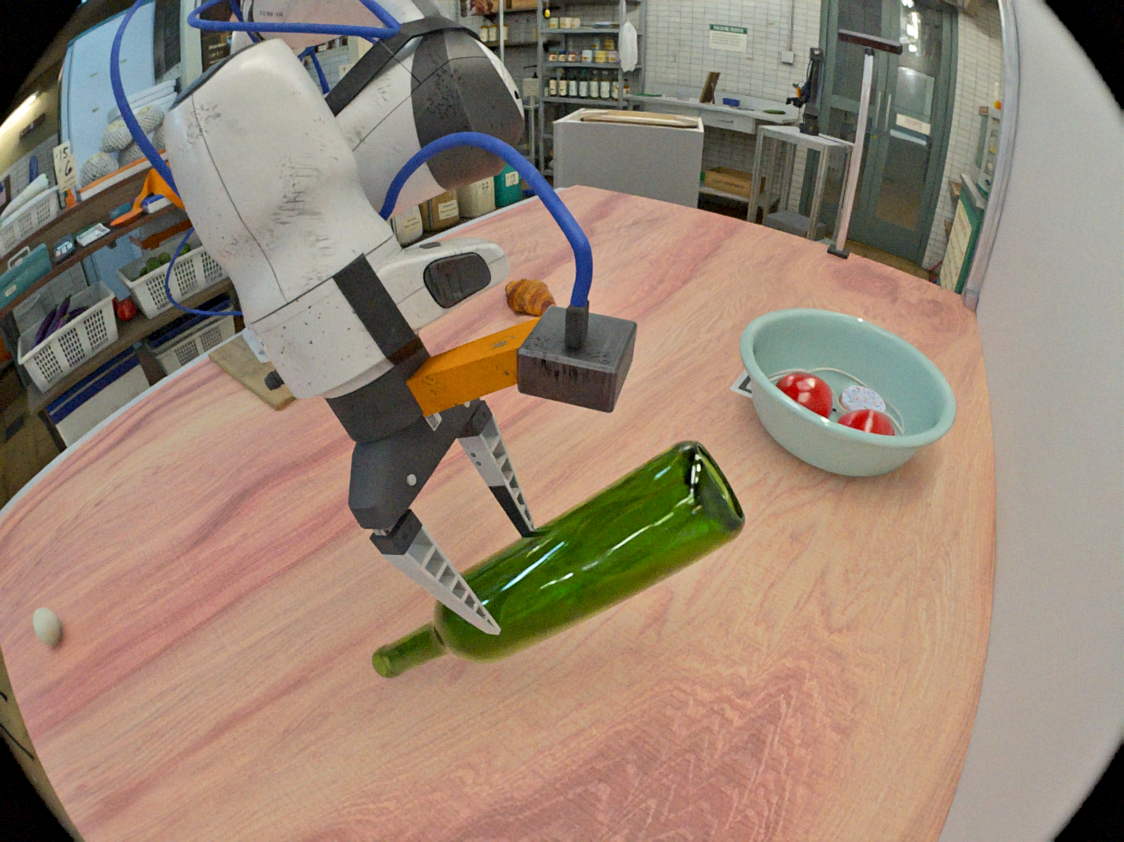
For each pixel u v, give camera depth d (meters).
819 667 0.436
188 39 1.384
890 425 0.587
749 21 2.988
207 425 0.712
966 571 0.501
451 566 0.305
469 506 0.602
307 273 0.209
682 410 0.737
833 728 0.386
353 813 0.332
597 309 0.965
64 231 1.181
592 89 3.747
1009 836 0.165
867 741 0.370
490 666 0.451
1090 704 0.172
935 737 0.356
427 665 0.449
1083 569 0.278
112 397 1.553
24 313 1.979
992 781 0.253
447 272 0.246
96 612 0.438
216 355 0.851
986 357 0.860
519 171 0.206
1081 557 0.289
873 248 3.492
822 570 0.524
